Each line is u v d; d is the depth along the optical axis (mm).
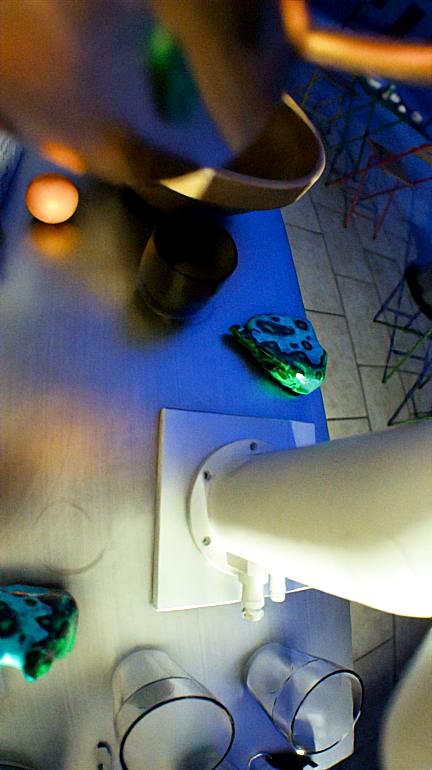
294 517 164
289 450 221
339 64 51
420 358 2068
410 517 111
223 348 347
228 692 244
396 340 2001
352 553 126
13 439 244
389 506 117
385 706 1220
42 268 293
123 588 243
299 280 1770
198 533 258
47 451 252
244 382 345
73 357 282
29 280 285
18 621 155
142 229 351
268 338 345
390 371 1879
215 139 60
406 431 137
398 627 1389
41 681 194
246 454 297
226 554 262
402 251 2429
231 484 243
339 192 2294
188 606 246
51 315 284
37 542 229
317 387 350
